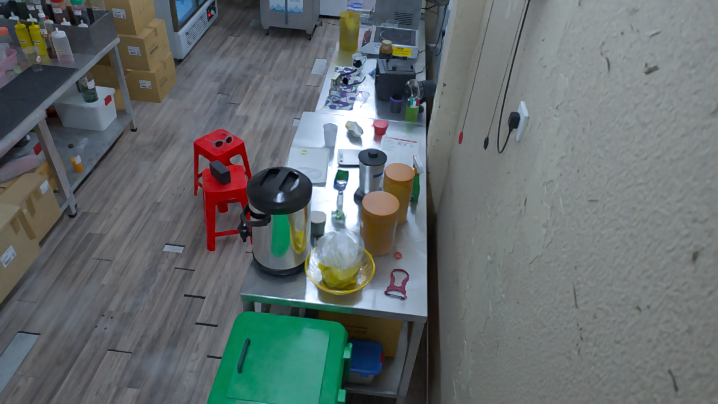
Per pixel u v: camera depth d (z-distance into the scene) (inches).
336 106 128.15
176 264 126.88
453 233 96.95
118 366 105.24
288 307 111.26
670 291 26.62
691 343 24.47
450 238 99.79
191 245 132.03
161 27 179.41
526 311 49.23
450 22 100.74
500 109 70.04
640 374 28.50
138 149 161.23
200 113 179.45
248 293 82.28
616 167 34.22
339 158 110.48
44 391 100.17
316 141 115.99
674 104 28.25
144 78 176.69
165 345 109.68
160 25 178.52
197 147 135.35
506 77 68.71
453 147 109.96
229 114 180.31
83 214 137.71
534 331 46.36
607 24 38.31
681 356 25.11
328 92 133.19
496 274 61.72
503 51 72.36
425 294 84.75
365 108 128.50
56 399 99.13
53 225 133.87
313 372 74.98
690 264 25.24
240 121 177.47
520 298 51.56
